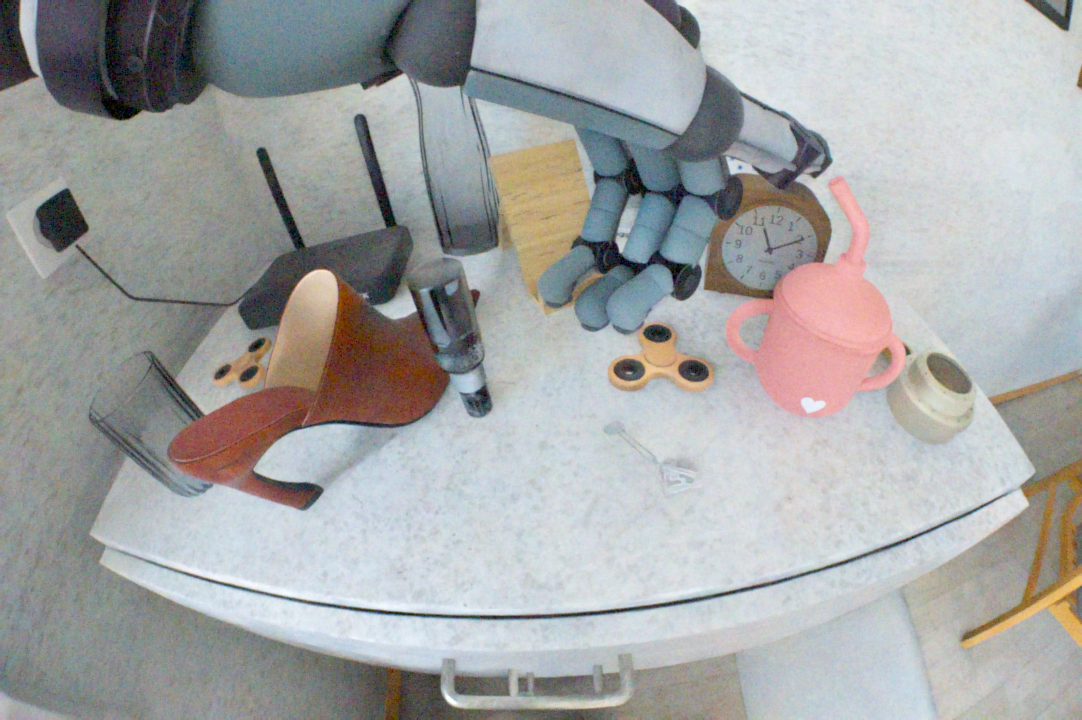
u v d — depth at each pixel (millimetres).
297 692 460
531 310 338
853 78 446
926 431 198
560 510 207
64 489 196
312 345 225
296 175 532
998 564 747
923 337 276
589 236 144
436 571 184
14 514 129
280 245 617
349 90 454
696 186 111
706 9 401
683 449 228
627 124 66
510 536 197
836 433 221
